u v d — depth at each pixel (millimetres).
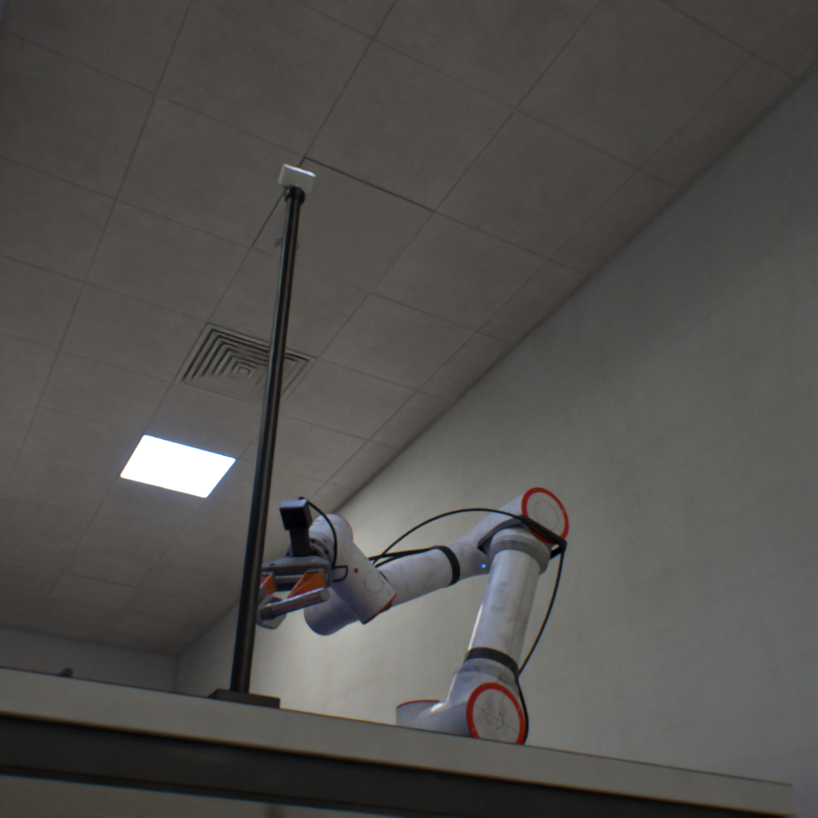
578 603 3530
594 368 3879
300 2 3000
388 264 4053
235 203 3759
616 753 3116
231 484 5812
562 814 874
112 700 717
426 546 4804
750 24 3045
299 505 1395
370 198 3722
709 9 3001
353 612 1518
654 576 3193
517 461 4226
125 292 4242
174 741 734
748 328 3122
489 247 3959
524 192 3688
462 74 3223
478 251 3981
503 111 3355
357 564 1506
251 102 3334
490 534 1746
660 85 3251
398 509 5245
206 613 7766
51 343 4579
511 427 4362
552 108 3340
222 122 3414
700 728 2820
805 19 3027
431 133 3443
